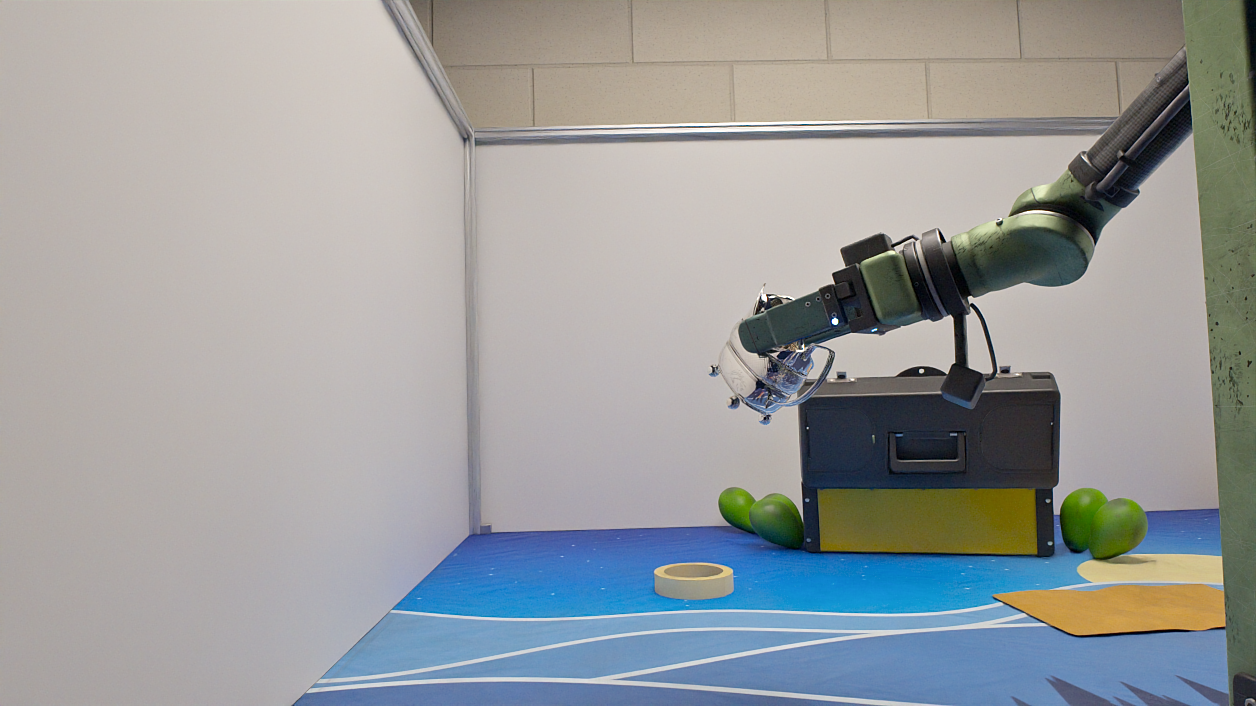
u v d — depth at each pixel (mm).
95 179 412
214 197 539
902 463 1122
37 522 363
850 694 640
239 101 579
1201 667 669
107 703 409
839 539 1203
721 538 1359
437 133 1270
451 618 899
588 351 1503
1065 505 1162
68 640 381
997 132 1538
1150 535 1262
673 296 1511
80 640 390
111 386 421
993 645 749
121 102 435
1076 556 1127
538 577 1097
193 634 496
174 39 491
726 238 1519
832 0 1605
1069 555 1135
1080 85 1605
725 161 1528
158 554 461
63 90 387
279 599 627
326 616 729
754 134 1528
